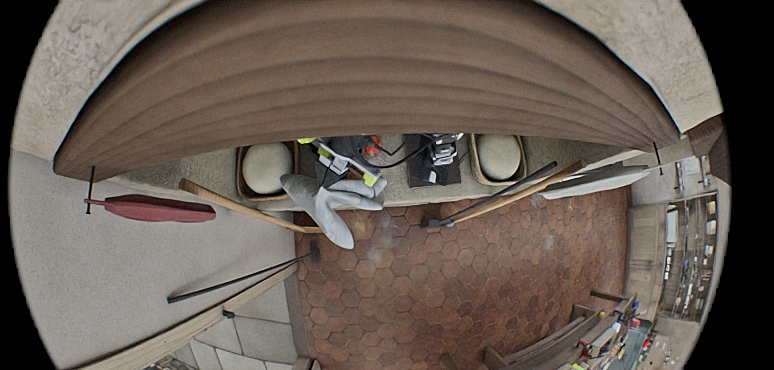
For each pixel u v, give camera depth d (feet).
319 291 5.023
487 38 0.219
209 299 1.797
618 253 5.025
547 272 5.053
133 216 0.577
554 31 0.181
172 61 0.184
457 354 4.706
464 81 0.330
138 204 0.600
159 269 1.176
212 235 2.120
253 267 3.018
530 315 4.834
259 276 3.155
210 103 0.317
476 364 4.613
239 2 0.176
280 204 2.416
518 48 0.224
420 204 5.375
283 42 0.223
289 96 0.353
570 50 0.192
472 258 5.169
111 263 0.646
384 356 4.728
